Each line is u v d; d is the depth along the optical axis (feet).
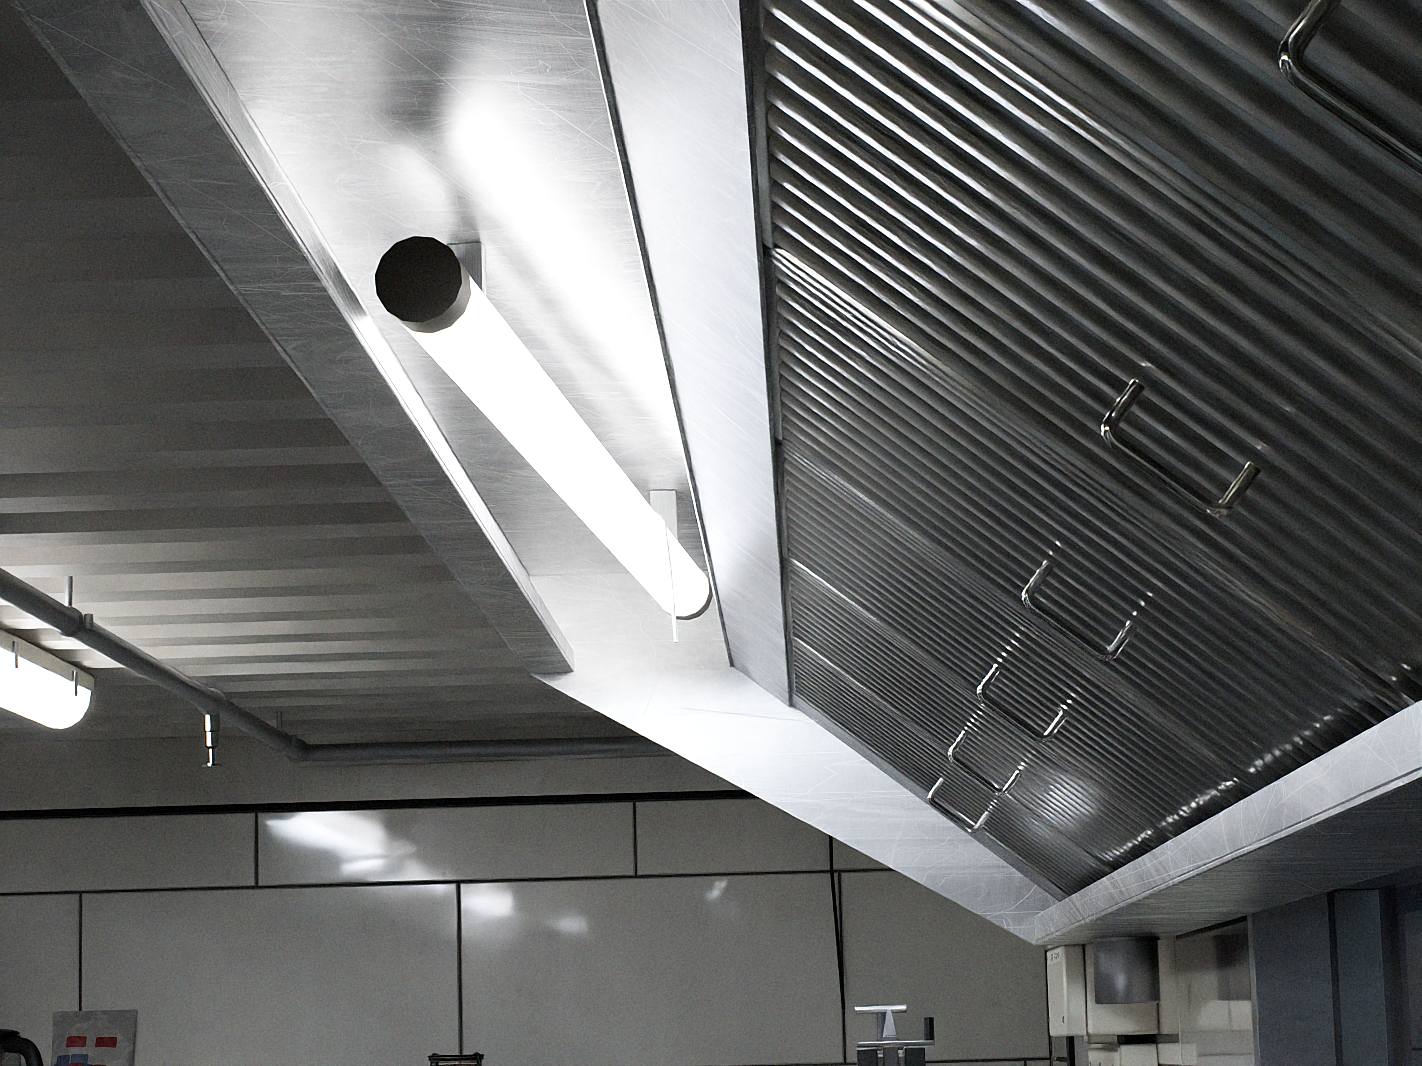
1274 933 9.096
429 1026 17.196
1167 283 3.642
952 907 17.210
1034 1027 17.106
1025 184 3.668
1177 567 5.027
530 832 17.334
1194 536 4.713
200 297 7.352
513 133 6.028
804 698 11.081
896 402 5.335
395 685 15.301
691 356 6.163
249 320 7.804
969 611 6.867
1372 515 3.946
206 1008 17.244
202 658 14.014
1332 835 5.369
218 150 4.814
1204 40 2.910
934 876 11.482
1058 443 4.767
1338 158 2.919
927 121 3.707
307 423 9.152
